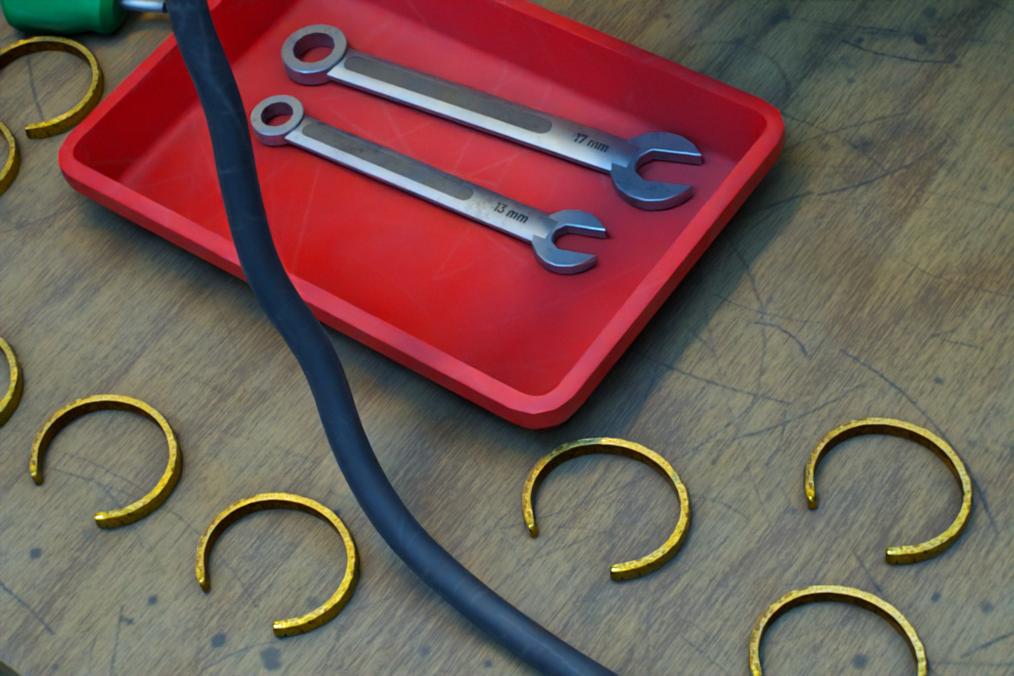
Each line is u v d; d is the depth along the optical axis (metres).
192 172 0.910
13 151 0.928
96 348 0.861
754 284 0.835
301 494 0.803
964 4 0.914
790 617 0.742
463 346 0.832
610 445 0.790
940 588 0.740
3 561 0.802
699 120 0.868
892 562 0.748
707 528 0.769
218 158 0.698
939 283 0.823
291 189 0.896
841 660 0.729
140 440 0.829
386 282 0.857
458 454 0.804
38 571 0.797
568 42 0.889
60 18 0.959
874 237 0.841
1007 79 0.884
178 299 0.871
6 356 0.861
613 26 0.934
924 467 0.772
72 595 0.788
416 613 0.764
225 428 0.827
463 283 0.851
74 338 0.865
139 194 0.862
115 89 0.902
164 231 0.855
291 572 0.782
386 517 0.749
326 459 0.811
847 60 0.902
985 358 0.798
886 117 0.879
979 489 0.763
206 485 0.811
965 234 0.836
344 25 0.953
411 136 0.905
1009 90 0.880
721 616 0.746
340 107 0.921
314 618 0.760
